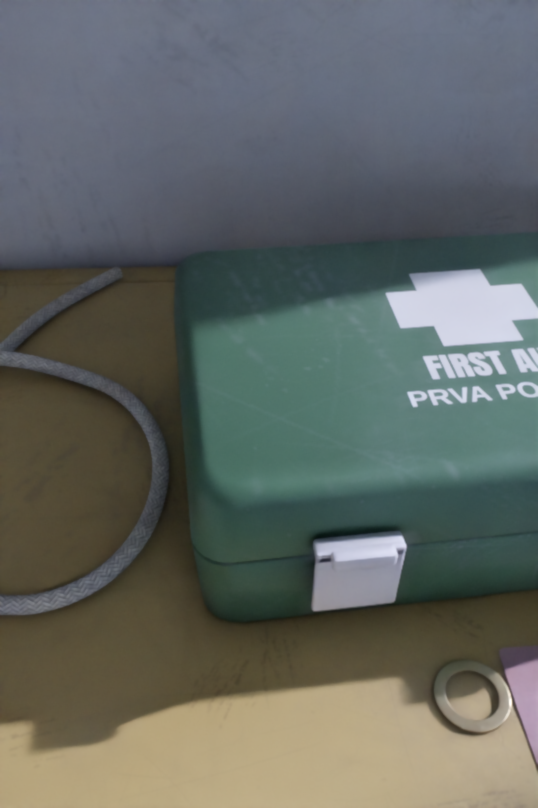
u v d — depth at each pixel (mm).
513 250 401
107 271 519
